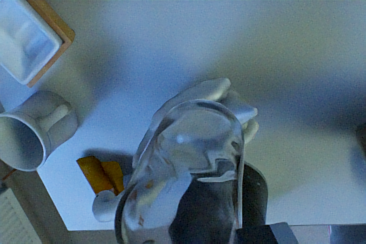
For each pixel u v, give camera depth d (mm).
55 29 403
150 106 459
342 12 349
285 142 431
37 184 1952
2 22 432
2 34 436
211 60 408
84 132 510
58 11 431
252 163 458
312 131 415
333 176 436
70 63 461
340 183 437
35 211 2067
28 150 483
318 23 359
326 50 369
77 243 2103
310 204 464
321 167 434
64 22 429
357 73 372
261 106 418
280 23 369
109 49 436
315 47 371
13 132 479
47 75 480
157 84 441
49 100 467
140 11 403
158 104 454
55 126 453
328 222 469
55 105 467
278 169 452
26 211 2025
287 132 425
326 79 383
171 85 437
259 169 459
